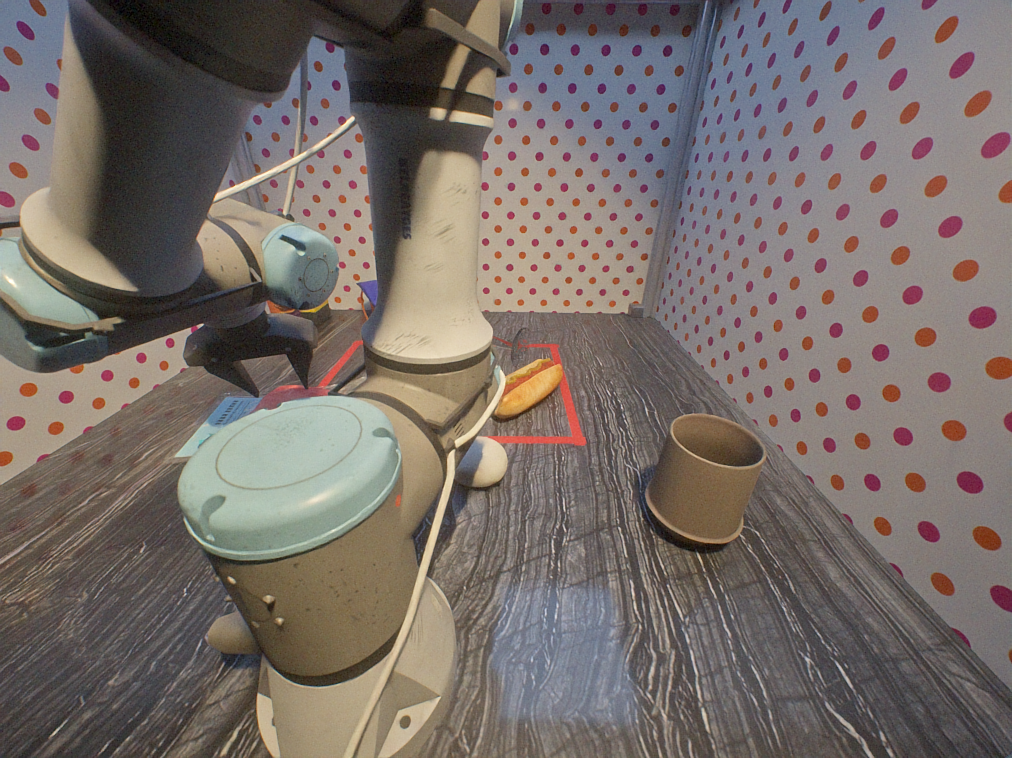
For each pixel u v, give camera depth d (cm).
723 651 28.4
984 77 28.5
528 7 66.3
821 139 43.3
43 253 16.0
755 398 54.0
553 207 82.1
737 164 59.1
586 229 84.2
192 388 60.4
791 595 32.2
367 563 17.1
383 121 17.6
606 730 24.3
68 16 11.5
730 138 61.1
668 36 68.0
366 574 17.3
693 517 33.6
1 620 29.7
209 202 17.2
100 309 18.2
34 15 44.4
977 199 28.8
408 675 21.9
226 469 15.6
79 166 14.0
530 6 66.3
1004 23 27.4
